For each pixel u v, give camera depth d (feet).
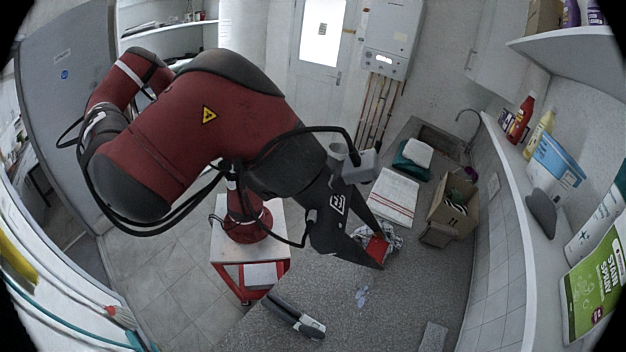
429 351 1.195
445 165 3.681
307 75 7.100
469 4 2.905
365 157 0.680
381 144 6.381
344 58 5.953
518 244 1.251
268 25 6.757
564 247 0.468
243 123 0.545
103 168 0.328
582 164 0.591
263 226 0.580
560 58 0.595
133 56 0.902
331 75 6.341
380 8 3.739
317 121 8.009
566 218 0.675
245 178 0.748
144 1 2.601
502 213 1.845
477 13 2.918
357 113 6.763
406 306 1.606
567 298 0.221
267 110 0.575
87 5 1.114
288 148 0.619
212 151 0.541
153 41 3.662
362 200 1.030
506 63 2.114
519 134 1.389
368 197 2.734
